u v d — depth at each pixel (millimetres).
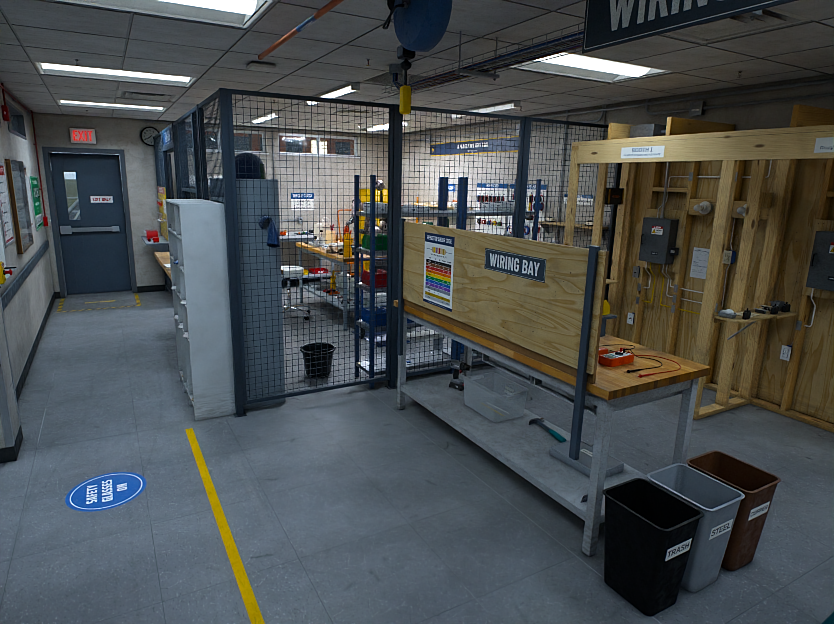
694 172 4922
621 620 2304
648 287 5487
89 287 8463
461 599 2406
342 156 9749
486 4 2617
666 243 5074
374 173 10138
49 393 4577
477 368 5415
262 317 4257
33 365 5240
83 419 4103
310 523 2919
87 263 8382
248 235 4073
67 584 2441
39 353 5596
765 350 4592
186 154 5473
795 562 2680
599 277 2414
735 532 2546
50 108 7016
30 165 6849
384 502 3124
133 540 2750
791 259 4350
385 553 2695
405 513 3024
